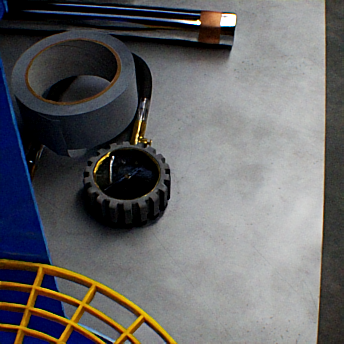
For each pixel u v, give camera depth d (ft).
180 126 1.815
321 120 1.847
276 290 1.492
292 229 1.603
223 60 2.000
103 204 1.530
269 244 1.574
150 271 1.517
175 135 1.793
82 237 1.572
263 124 1.830
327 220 4.957
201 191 1.672
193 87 1.918
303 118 1.850
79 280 1.090
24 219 0.996
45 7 1.986
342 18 6.622
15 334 1.358
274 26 2.121
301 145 1.783
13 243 1.064
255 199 1.660
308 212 1.638
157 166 1.598
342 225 4.929
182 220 1.613
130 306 1.053
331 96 5.844
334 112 5.713
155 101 1.876
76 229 1.587
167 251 1.554
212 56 2.011
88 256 1.538
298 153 1.764
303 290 1.493
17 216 0.992
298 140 1.795
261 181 1.698
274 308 1.462
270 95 1.906
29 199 0.945
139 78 1.937
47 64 1.772
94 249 1.552
